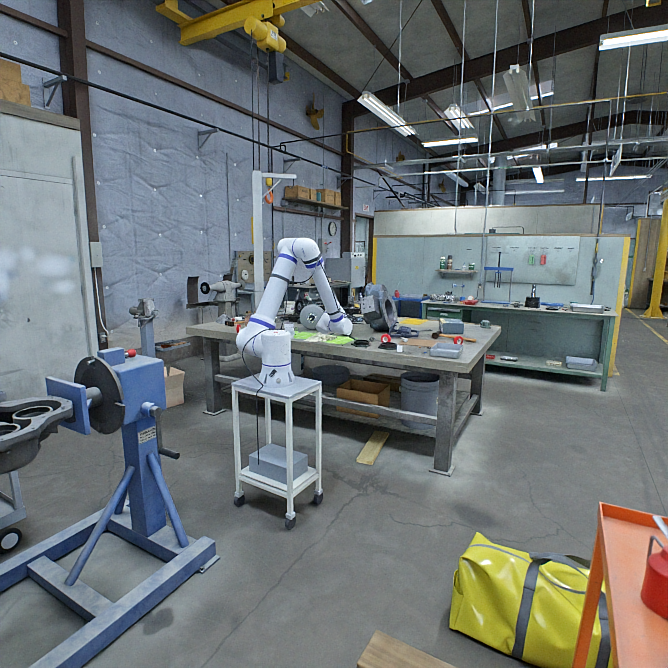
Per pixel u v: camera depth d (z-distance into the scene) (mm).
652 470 2842
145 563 1962
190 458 3001
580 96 10378
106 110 4505
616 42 5459
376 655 1226
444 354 2664
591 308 4504
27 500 2436
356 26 6270
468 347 2962
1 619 1614
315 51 7126
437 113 10226
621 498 2513
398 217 10775
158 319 5409
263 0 4322
